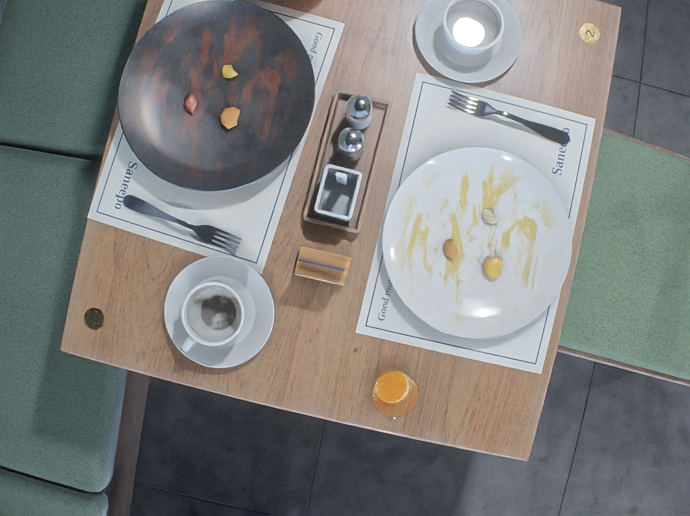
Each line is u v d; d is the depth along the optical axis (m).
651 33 1.912
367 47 1.162
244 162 1.131
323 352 1.153
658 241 1.435
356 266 1.155
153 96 1.138
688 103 1.908
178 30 1.132
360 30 1.162
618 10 1.163
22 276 1.443
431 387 1.152
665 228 1.436
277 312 1.154
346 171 1.098
